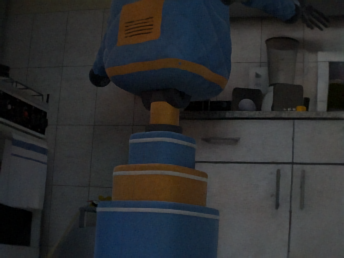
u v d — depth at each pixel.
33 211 2.673
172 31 2.303
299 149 2.719
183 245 2.232
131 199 2.320
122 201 2.296
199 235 2.297
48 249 3.458
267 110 3.004
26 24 3.730
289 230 2.682
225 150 2.800
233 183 2.767
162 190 2.269
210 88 2.423
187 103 2.459
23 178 2.535
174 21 2.308
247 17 3.390
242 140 2.788
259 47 3.346
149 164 2.305
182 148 2.382
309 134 2.718
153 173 2.285
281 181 2.716
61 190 3.495
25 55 3.695
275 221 2.694
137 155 2.390
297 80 3.266
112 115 3.491
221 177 2.785
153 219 2.212
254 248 2.697
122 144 3.449
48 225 3.481
